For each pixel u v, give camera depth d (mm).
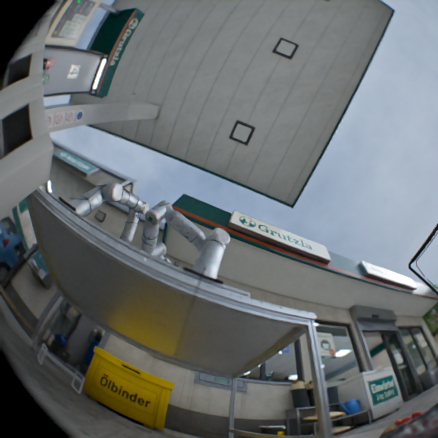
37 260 1094
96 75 1169
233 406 964
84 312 956
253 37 2700
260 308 743
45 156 327
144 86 3009
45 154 319
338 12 2279
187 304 742
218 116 3487
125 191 1063
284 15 2419
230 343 915
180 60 2835
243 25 2540
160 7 1957
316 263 3167
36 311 731
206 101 3326
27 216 2604
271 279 3324
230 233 2842
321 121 3557
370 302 3834
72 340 1852
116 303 801
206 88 3197
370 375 1751
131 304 785
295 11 2354
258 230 3088
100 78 1210
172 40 2556
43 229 574
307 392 1730
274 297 3403
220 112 3450
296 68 3047
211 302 674
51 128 908
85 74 985
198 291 680
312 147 3810
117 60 1271
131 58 2587
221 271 3231
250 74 3105
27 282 835
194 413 1105
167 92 3154
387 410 1151
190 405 1188
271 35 2683
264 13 2392
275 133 3679
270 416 1370
